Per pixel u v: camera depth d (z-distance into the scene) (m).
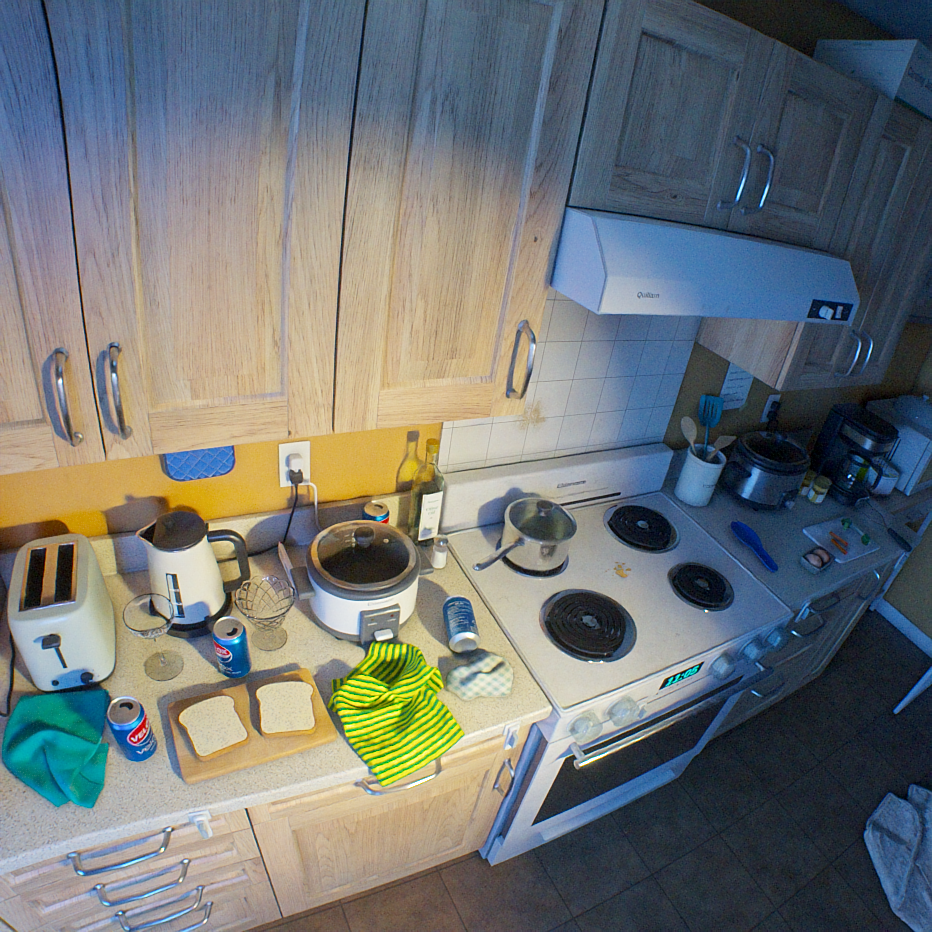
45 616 0.861
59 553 0.999
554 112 0.800
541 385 1.507
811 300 1.101
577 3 0.715
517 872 1.606
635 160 0.910
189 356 0.765
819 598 1.684
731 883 1.616
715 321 1.597
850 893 1.602
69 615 0.879
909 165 1.217
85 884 0.872
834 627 1.975
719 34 0.828
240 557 1.144
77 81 0.527
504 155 0.809
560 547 1.426
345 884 1.342
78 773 0.814
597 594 1.424
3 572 1.080
